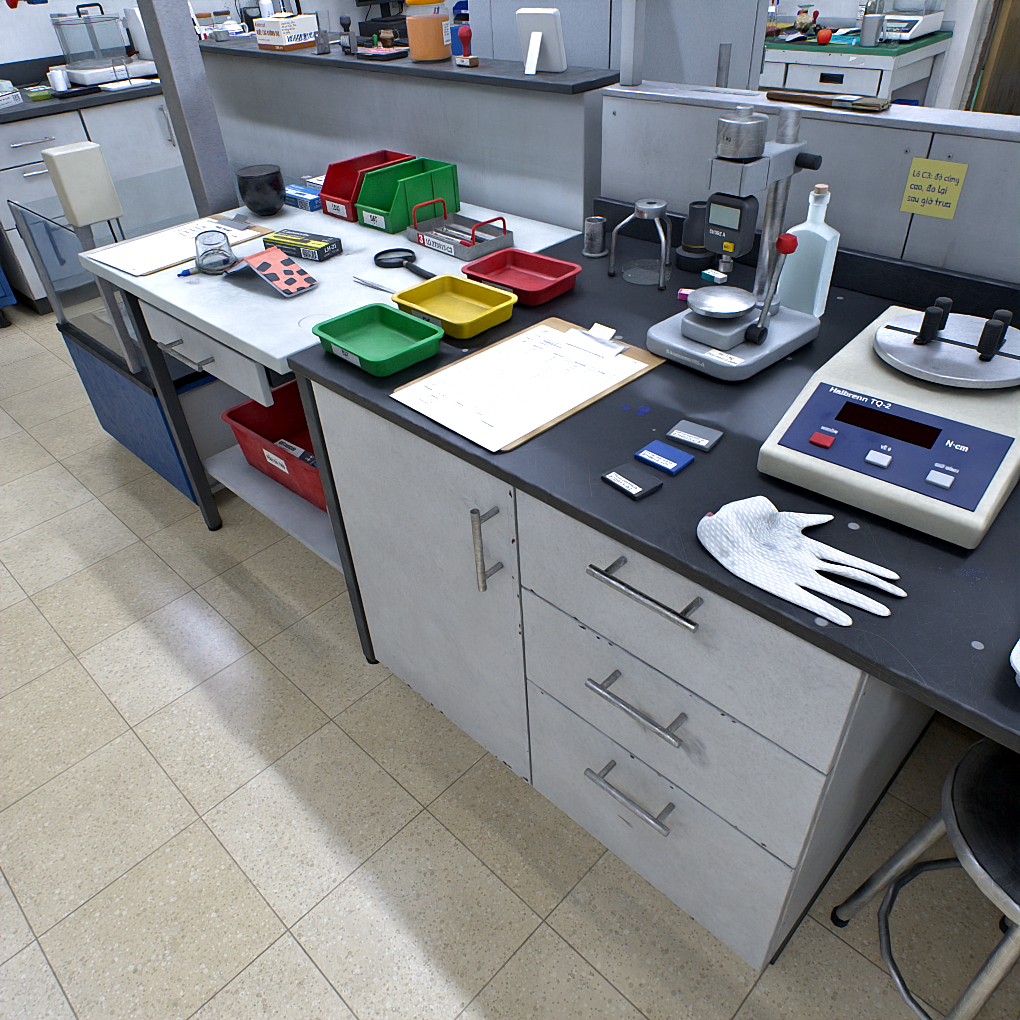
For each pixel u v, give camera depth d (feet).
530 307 4.193
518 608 3.610
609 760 3.681
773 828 3.019
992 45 11.918
